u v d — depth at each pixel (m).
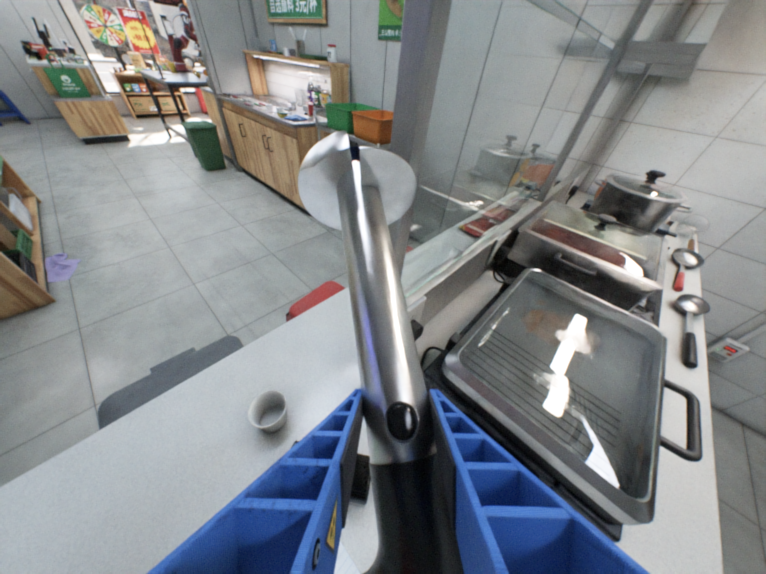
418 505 0.091
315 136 2.229
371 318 0.126
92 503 0.325
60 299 1.593
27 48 3.603
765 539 1.013
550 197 0.916
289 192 2.634
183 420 0.405
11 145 3.415
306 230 2.447
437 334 0.577
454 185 1.941
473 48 1.476
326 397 0.451
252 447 0.385
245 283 1.839
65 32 4.171
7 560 0.285
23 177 2.762
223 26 2.585
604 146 1.273
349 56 2.092
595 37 0.506
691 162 1.105
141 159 3.435
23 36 3.938
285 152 2.334
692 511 0.373
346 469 0.078
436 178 2.023
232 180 3.174
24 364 1.276
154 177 3.045
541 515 0.055
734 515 1.063
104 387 1.227
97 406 1.164
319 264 2.076
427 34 0.183
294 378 0.472
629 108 1.161
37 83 4.230
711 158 1.064
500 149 1.609
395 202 0.193
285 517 0.057
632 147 1.208
